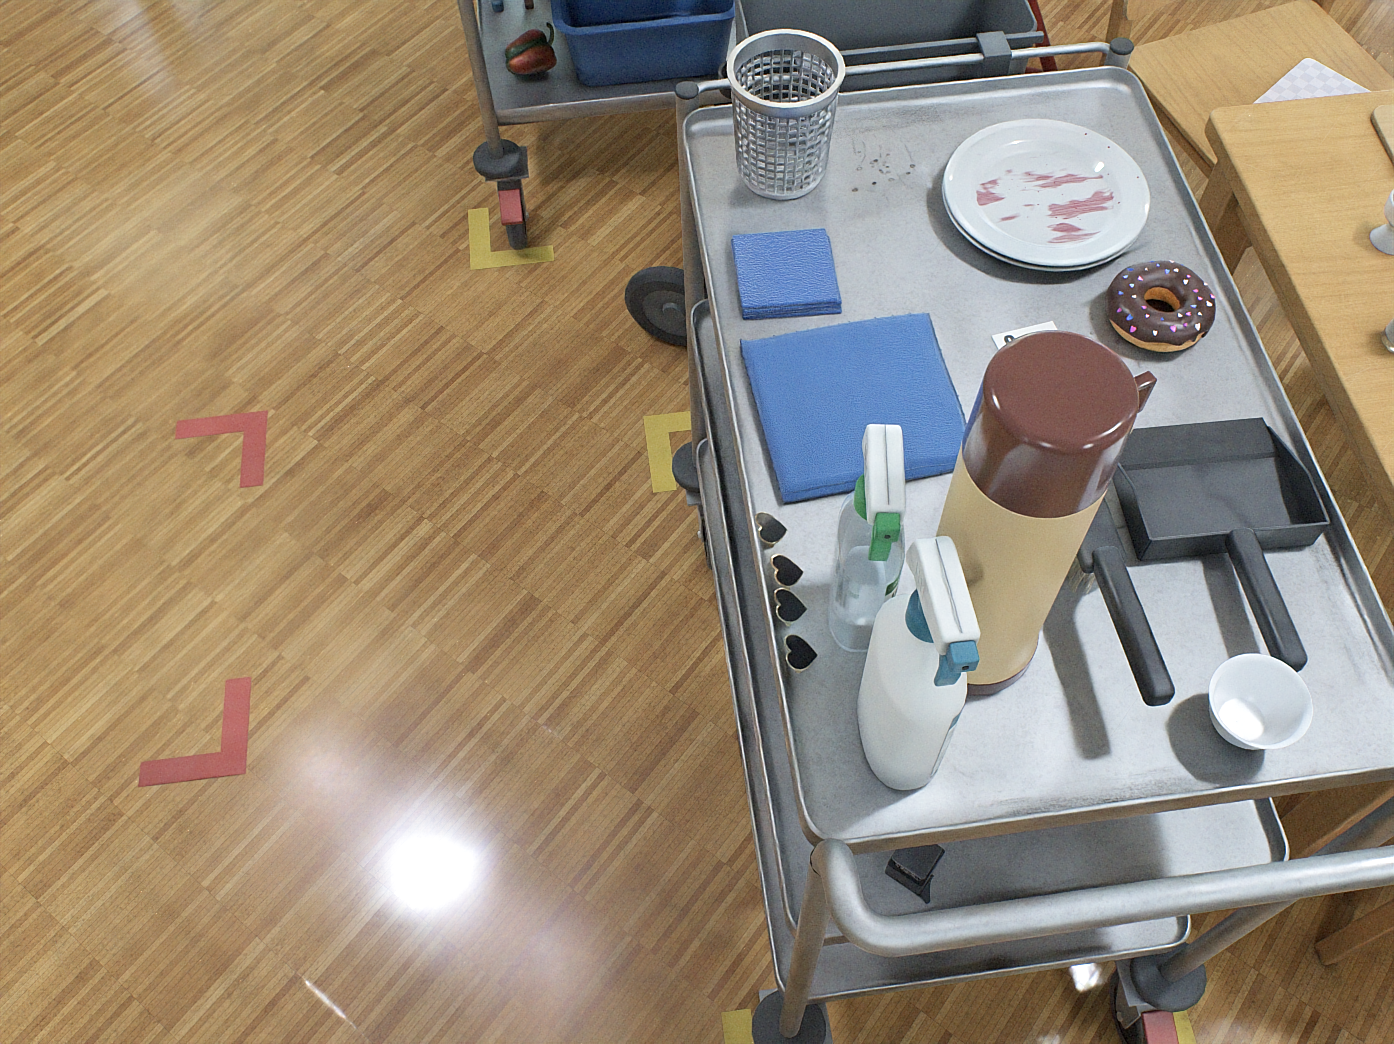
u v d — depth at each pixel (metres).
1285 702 0.953
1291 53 1.969
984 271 1.215
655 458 2.147
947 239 1.237
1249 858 1.215
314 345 2.291
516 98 2.241
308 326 2.314
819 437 1.104
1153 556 1.041
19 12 2.810
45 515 2.111
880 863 1.220
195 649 1.976
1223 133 1.479
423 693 1.930
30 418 2.217
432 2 2.796
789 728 0.954
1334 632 1.008
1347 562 1.036
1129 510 1.054
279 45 2.730
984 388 0.732
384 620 1.996
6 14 2.807
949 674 0.768
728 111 1.319
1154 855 1.218
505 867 1.788
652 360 2.258
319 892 1.774
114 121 2.615
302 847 1.808
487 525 2.084
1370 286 1.353
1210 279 1.204
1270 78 1.939
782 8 1.461
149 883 1.785
